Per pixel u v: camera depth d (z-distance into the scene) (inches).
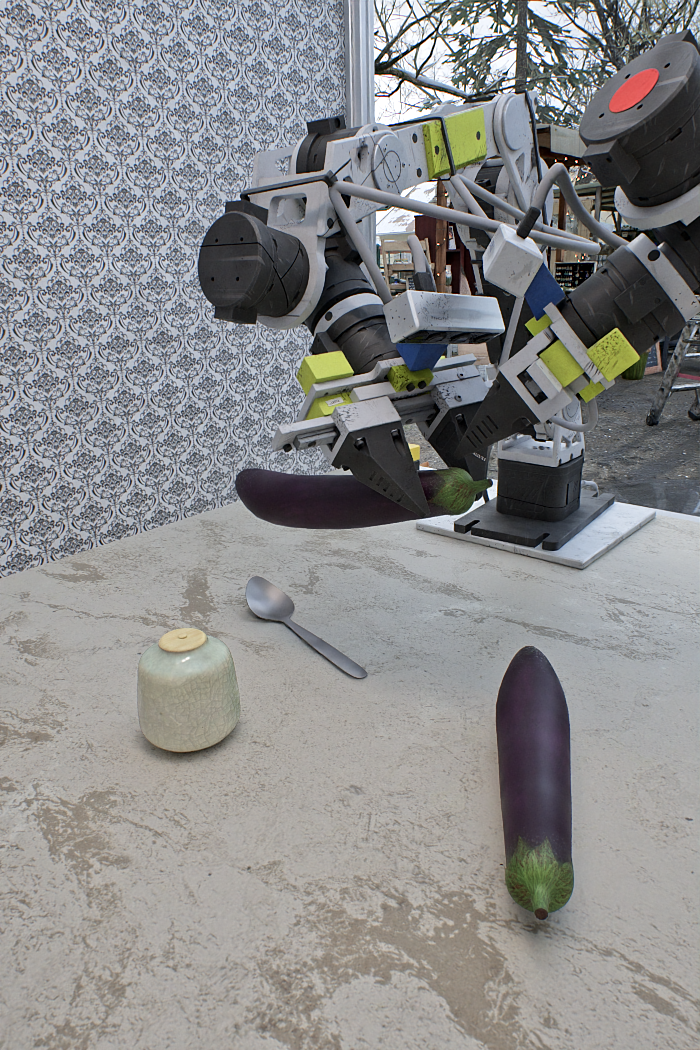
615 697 22.24
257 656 25.06
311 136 21.74
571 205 18.70
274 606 28.41
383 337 20.71
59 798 18.59
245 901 15.45
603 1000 13.21
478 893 15.50
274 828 17.42
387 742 20.43
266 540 35.52
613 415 236.80
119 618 28.02
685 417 231.33
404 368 20.19
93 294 32.62
